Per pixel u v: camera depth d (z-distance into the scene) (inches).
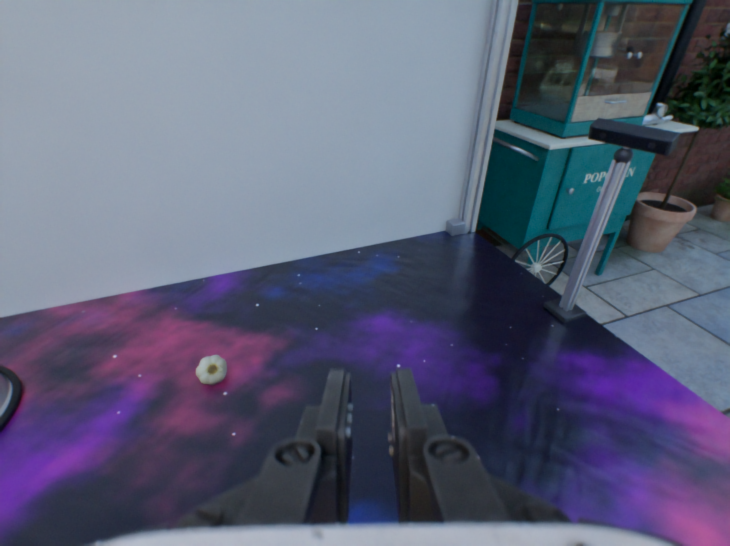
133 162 29.13
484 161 39.77
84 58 25.02
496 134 77.96
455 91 36.18
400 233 42.47
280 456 3.61
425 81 34.56
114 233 31.23
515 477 20.84
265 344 29.02
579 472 21.10
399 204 40.41
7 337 29.34
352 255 39.92
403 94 34.41
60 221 29.32
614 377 26.72
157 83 27.18
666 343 72.84
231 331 30.17
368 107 33.81
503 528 2.31
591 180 72.76
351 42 30.58
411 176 39.19
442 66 34.44
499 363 27.69
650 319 78.60
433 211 42.64
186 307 32.57
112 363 27.28
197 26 26.38
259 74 29.29
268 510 2.84
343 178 36.43
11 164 26.41
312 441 3.70
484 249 41.25
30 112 25.39
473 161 39.78
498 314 32.25
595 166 71.21
